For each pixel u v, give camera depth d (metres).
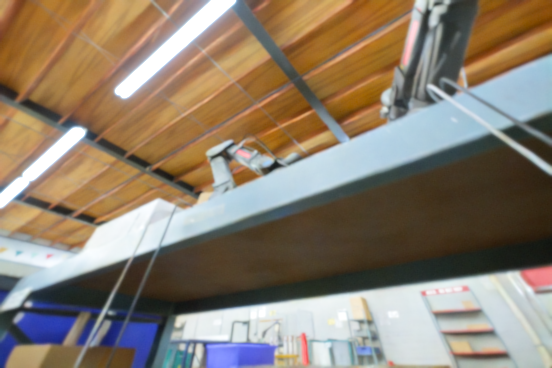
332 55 3.586
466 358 4.166
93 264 0.679
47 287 0.811
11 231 8.326
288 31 3.317
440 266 0.803
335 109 4.373
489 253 0.753
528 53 3.582
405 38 3.400
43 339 1.095
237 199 0.473
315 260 0.837
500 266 0.718
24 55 3.556
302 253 0.779
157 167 5.295
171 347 4.248
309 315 6.179
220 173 0.808
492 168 0.436
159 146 5.094
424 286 5.193
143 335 1.428
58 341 1.130
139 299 1.292
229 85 3.724
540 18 3.194
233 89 4.033
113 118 4.492
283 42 3.433
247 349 2.615
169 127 4.388
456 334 4.432
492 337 4.156
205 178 6.005
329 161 0.391
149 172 5.350
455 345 4.139
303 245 0.724
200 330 7.844
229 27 3.272
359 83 3.810
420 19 0.448
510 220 0.605
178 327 8.147
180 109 4.345
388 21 3.227
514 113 0.264
